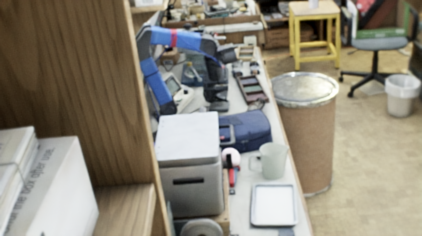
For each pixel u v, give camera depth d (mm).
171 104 1740
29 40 402
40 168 355
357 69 4372
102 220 431
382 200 2647
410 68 4069
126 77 421
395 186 2748
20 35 400
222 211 1207
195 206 1193
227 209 1239
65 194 358
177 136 1216
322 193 2766
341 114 3615
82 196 397
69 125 446
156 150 1162
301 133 2539
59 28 397
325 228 2492
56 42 404
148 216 434
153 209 464
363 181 2827
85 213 401
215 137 1192
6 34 399
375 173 2887
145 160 466
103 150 460
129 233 412
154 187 483
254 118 1691
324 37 5051
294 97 2508
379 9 3632
